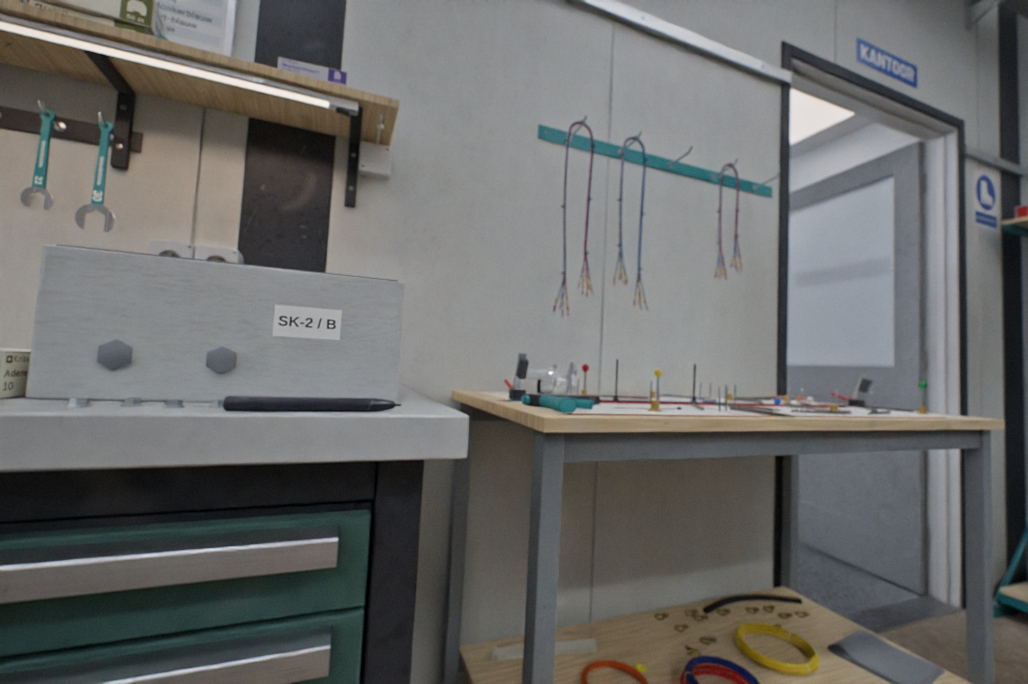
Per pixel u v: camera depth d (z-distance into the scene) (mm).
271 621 389
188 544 347
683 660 1064
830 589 1996
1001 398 2065
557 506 636
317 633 385
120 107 880
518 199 1205
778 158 1581
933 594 1969
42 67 832
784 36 1616
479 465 1137
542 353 1214
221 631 372
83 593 313
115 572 319
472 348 1142
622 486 1291
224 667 341
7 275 821
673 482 1359
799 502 2556
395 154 1089
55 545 334
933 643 1616
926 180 2098
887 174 2224
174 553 333
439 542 1092
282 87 839
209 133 947
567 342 1243
